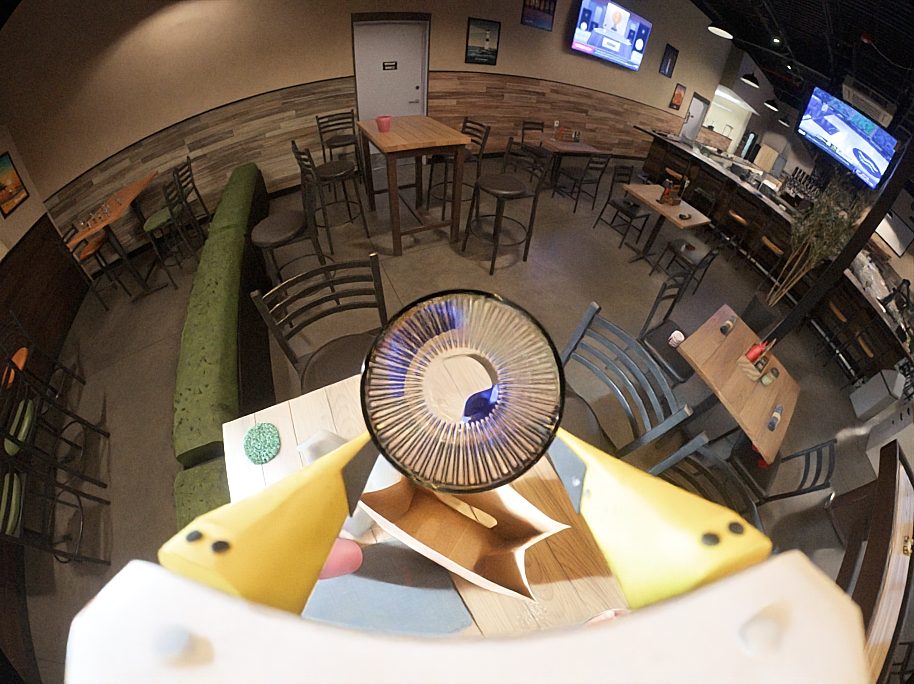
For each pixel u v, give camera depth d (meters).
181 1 0.980
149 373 1.671
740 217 3.030
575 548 0.503
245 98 2.267
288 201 3.358
